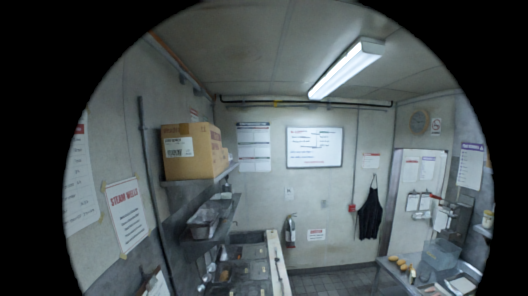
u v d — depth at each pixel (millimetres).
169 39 915
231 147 2433
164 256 985
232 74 1583
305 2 692
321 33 966
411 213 3020
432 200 3001
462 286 1337
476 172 1452
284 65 1432
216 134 1152
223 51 1157
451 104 1625
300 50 1182
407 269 1717
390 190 2811
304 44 1101
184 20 756
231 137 2398
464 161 1580
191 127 943
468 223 1562
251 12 768
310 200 2757
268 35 993
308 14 791
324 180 2694
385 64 1318
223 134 2377
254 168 2537
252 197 2650
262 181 2601
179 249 1188
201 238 1224
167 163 972
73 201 435
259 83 1861
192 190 1077
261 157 2506
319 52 1205
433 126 1915
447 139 1758
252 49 1156
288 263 3019
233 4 690
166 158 964
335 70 1369
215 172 1071
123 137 680
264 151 2489
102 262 544
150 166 857
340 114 2459
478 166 1422
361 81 1756
